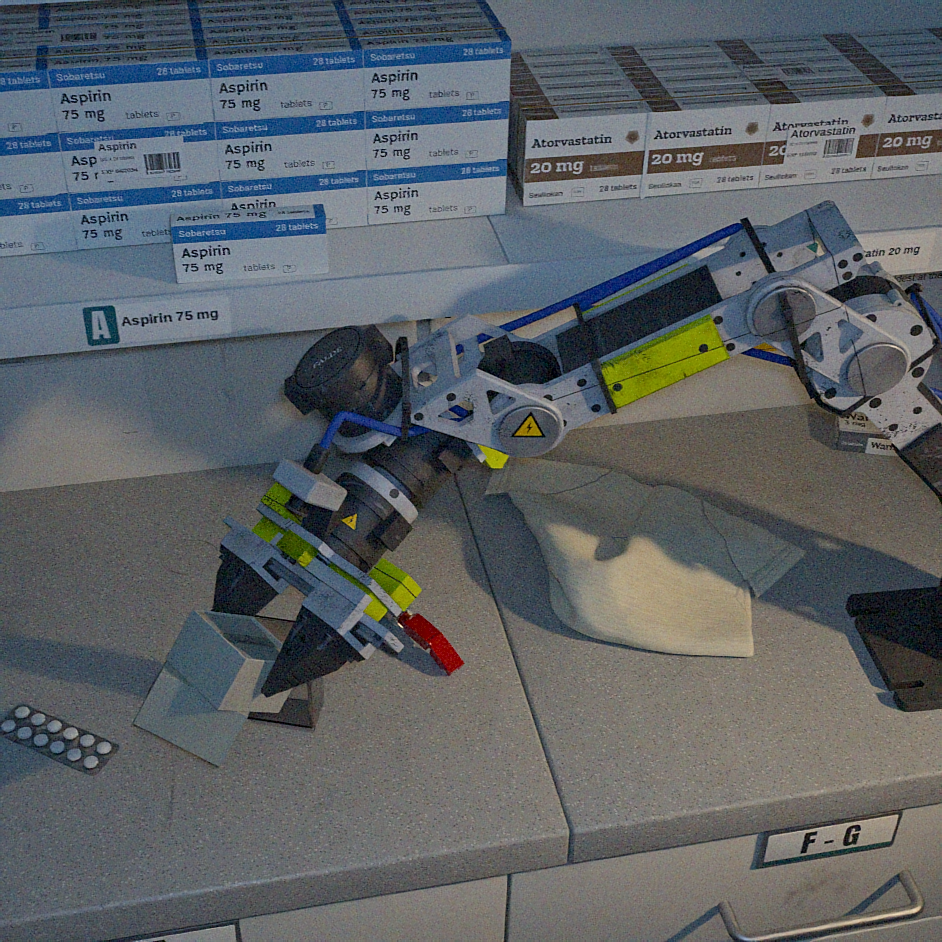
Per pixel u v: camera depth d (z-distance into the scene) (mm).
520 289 1017
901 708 1125
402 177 1037
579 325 984
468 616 1203
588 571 1172
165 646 1167
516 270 1006
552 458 1380
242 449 1353
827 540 1291
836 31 1217
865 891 1198
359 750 1083
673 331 926
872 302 940
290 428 1350
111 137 971
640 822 1037
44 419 1285
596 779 1065
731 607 1205
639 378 942
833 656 1173
